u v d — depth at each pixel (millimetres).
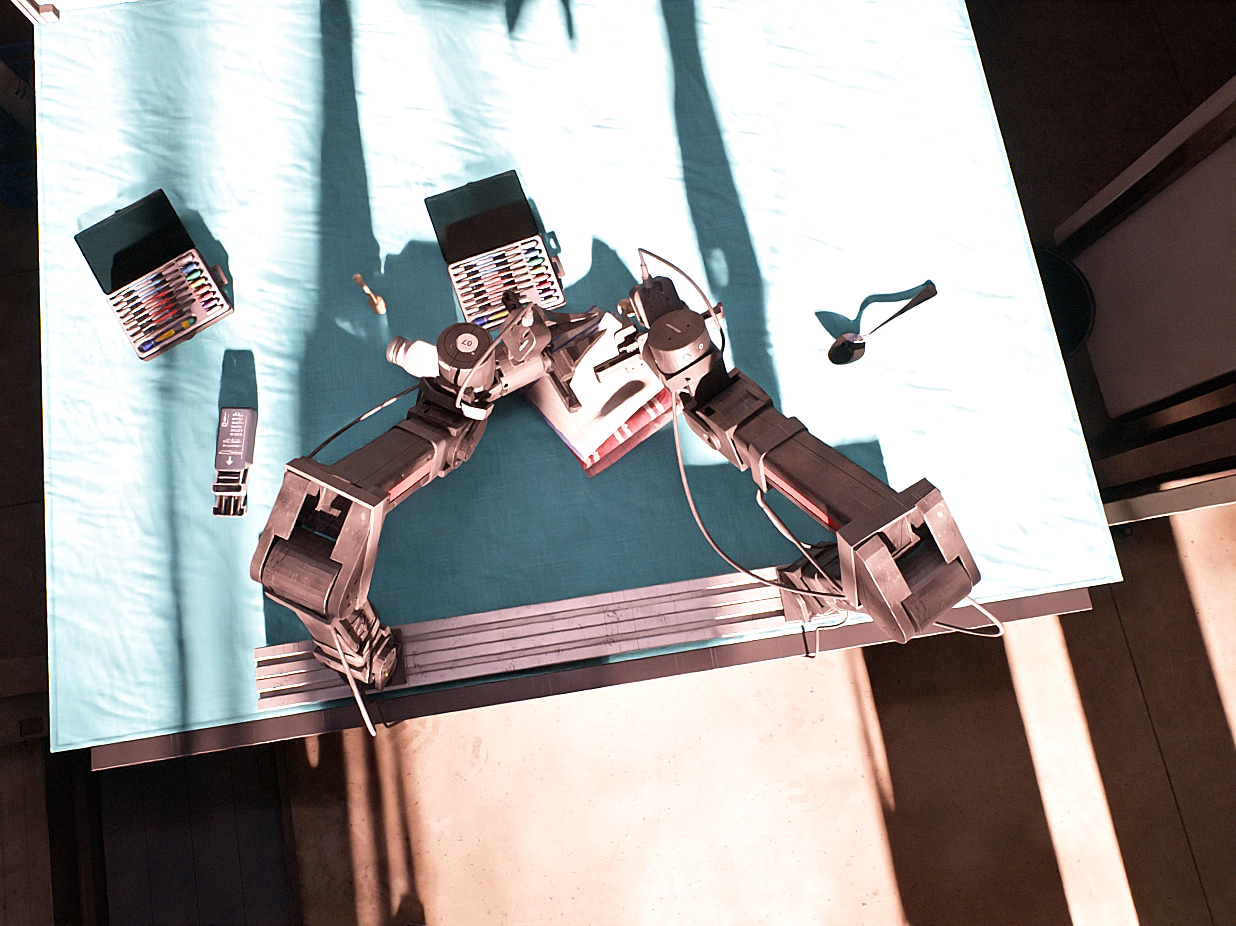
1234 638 1879
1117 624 1883
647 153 1218
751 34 1258
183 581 1090
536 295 1153
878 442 1135
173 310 1161
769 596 1053
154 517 1107
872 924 1756
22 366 1983
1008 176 1215
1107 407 1938
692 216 1198
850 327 1167
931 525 642
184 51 1245
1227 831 1798
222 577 1092
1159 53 2174
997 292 1179
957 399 1147
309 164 1210
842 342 1156
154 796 1764
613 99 1235
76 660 1070
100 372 1146
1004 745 1829
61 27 1251
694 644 1080
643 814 1795
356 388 1144
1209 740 1835
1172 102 2146
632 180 1209
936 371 1155
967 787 1811
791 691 1848
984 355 1160
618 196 1204
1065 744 1831
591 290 1175
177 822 1754
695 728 1831
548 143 1220
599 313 1154
